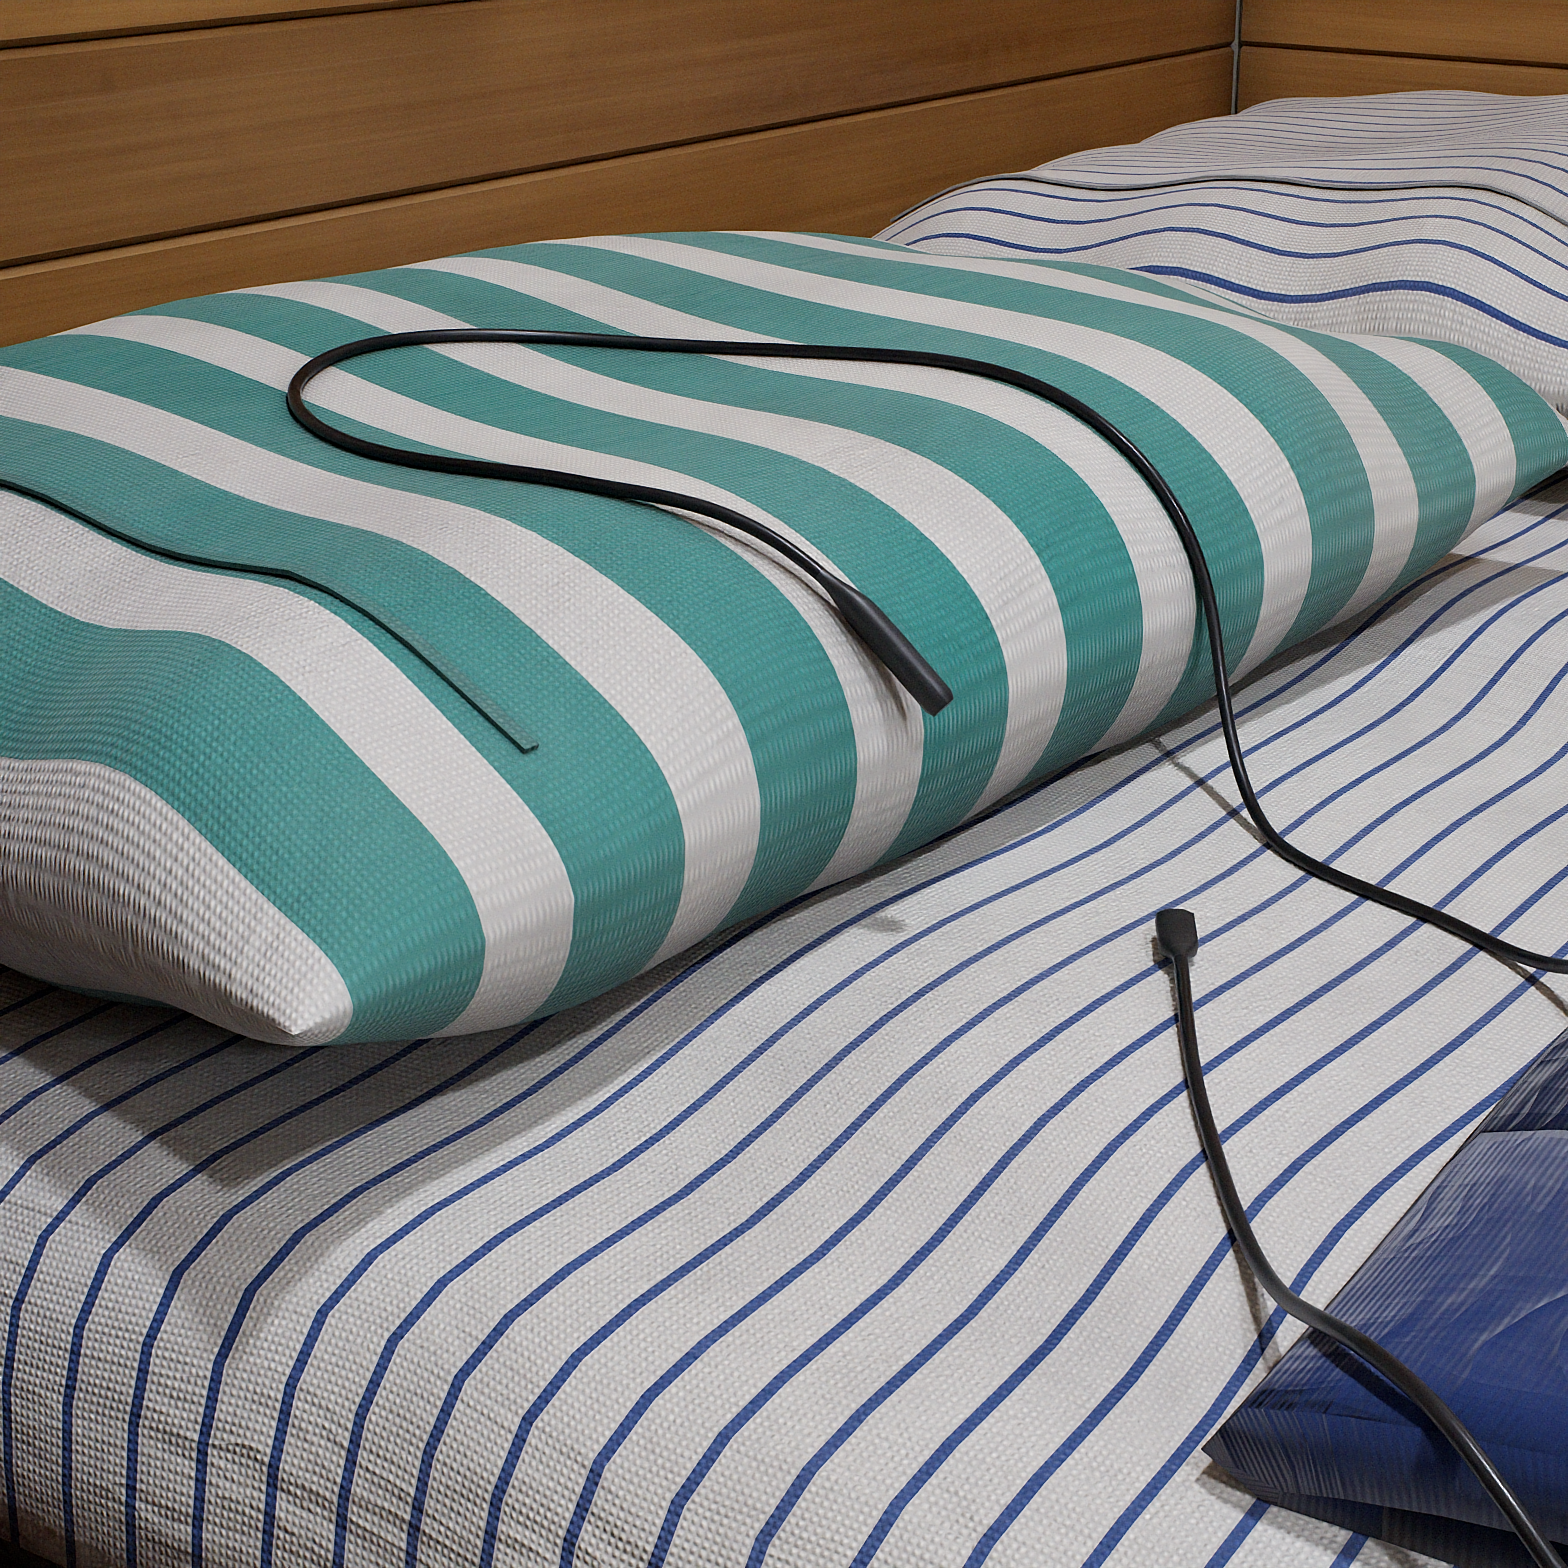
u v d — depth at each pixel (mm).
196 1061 574
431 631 552
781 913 635
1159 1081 559
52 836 518
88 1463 514
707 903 569
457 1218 513
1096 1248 506
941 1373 469
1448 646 826
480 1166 533
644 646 563
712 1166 534
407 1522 476
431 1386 480
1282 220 1017
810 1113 552
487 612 561
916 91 1303
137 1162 537
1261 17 1559
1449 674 801
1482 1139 502
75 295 907
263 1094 561
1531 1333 430
